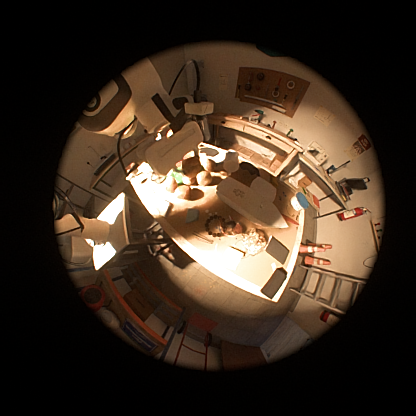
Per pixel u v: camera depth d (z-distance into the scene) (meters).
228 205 0.340
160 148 0.120
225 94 0.758
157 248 0.862
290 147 0.739
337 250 0.433
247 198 0.284
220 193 0.286
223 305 0.610
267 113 0.773
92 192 0.526
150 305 0.418
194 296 0.647
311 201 1.143
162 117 0.079
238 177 0.417
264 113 0.800
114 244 0.198
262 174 0.447
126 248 0.230
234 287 0.730
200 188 0.372
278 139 0.767
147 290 0.513
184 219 0.307
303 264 0.793
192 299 0.624
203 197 0.353
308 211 1.259
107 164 0.501
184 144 0.164
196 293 0.670
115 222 0.242
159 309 0.421
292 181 1.215
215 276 0.789
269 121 0.873
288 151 0.800
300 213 0.352
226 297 0.666
